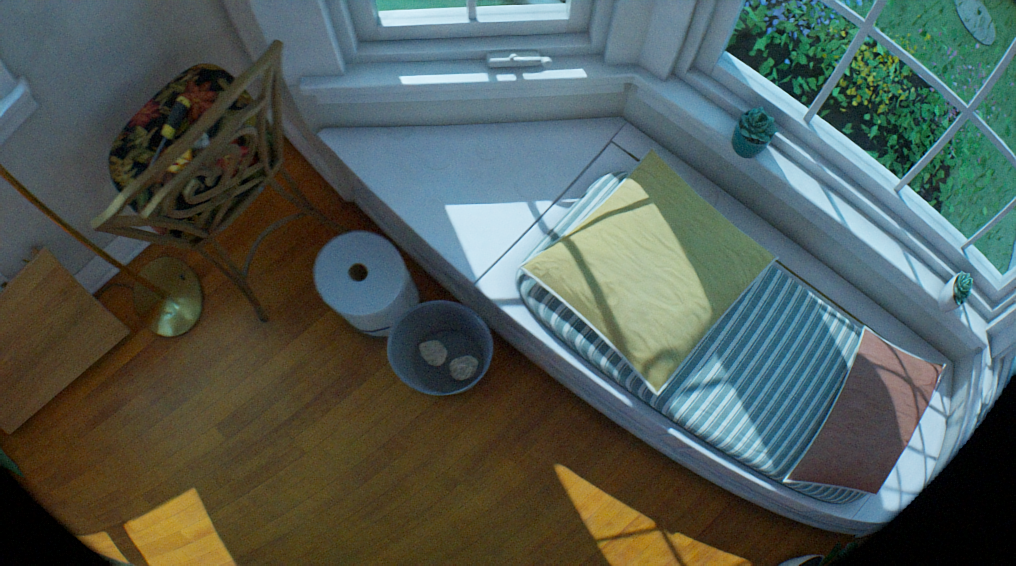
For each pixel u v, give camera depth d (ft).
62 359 3.850
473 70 3.966
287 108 5.336
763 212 3.789
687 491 3.508
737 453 2.576
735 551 2.833
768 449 2.515
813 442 2.327
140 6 4.012
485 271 3.743
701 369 2.998
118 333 4.346
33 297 3.677
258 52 4.718
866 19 2.532
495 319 4.563
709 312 2.997
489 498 3.686
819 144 3.241
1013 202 1.937
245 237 5.351
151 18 4.159
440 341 4.699
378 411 4.267
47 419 3.521
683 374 2.996
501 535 3.407
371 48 3.987
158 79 4.518
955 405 2.098
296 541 3.249
